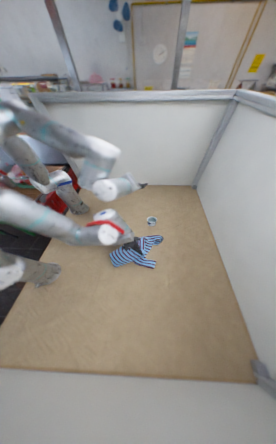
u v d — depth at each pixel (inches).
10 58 114.24
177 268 31.48
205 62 112.08
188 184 52.94
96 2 90.24
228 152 31.62
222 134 34.48
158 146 39.26
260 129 22.74
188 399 16.71
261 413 15.15
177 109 31.05
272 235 19.94
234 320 24.89
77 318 25.47
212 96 27.79
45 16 95.69
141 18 94.95
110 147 16.44
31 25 99.25
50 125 16.59
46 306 26.84
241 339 23.15
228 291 28.10
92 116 32.92
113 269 31.56
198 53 107.97
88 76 122.23
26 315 25.90
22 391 16.97
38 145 108.10
